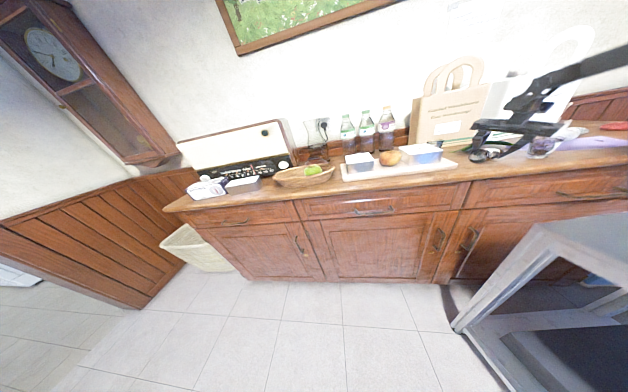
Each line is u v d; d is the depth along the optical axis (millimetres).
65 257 915
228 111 878
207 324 992
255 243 819
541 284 756
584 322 597
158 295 1267
